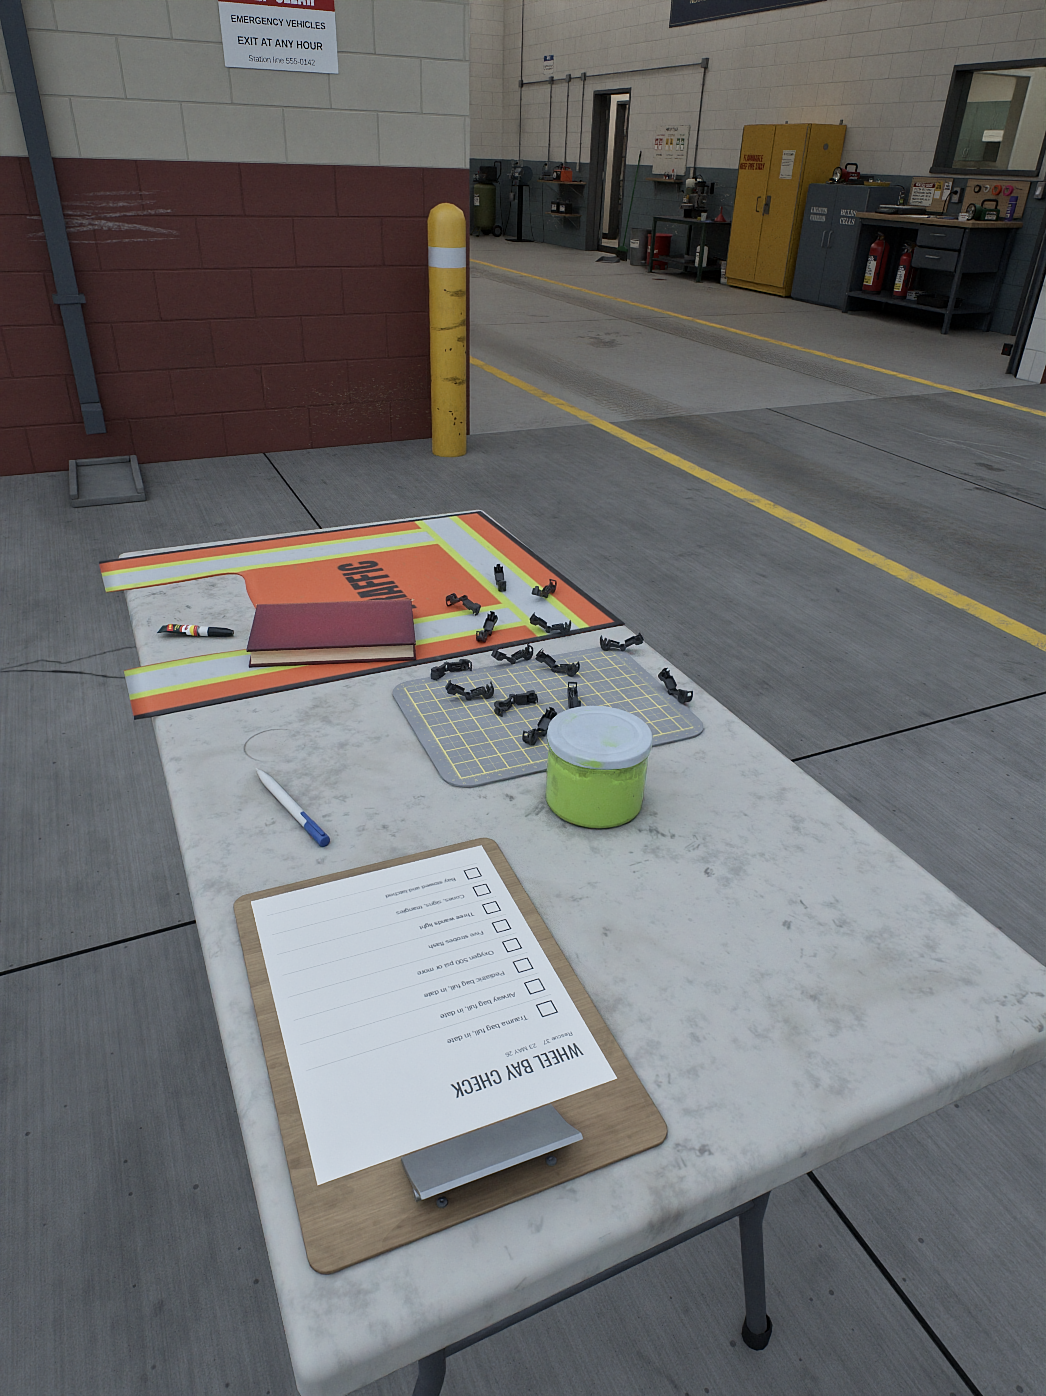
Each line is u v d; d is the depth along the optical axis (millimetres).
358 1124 582
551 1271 521
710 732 1001
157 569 1337
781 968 710
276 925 729
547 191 15473
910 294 8814
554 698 1048
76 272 3807
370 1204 538
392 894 763
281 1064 619
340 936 721
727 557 3455
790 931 745
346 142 3996
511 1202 544
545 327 8003
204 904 754
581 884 786
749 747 978
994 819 2104
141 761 2206
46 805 2050
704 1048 644
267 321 4198
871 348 7547
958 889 1896
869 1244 1265
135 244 3847
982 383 6430
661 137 12393
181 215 3867
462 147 4199
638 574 3289
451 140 4166
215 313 4093
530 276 11374
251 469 4232
